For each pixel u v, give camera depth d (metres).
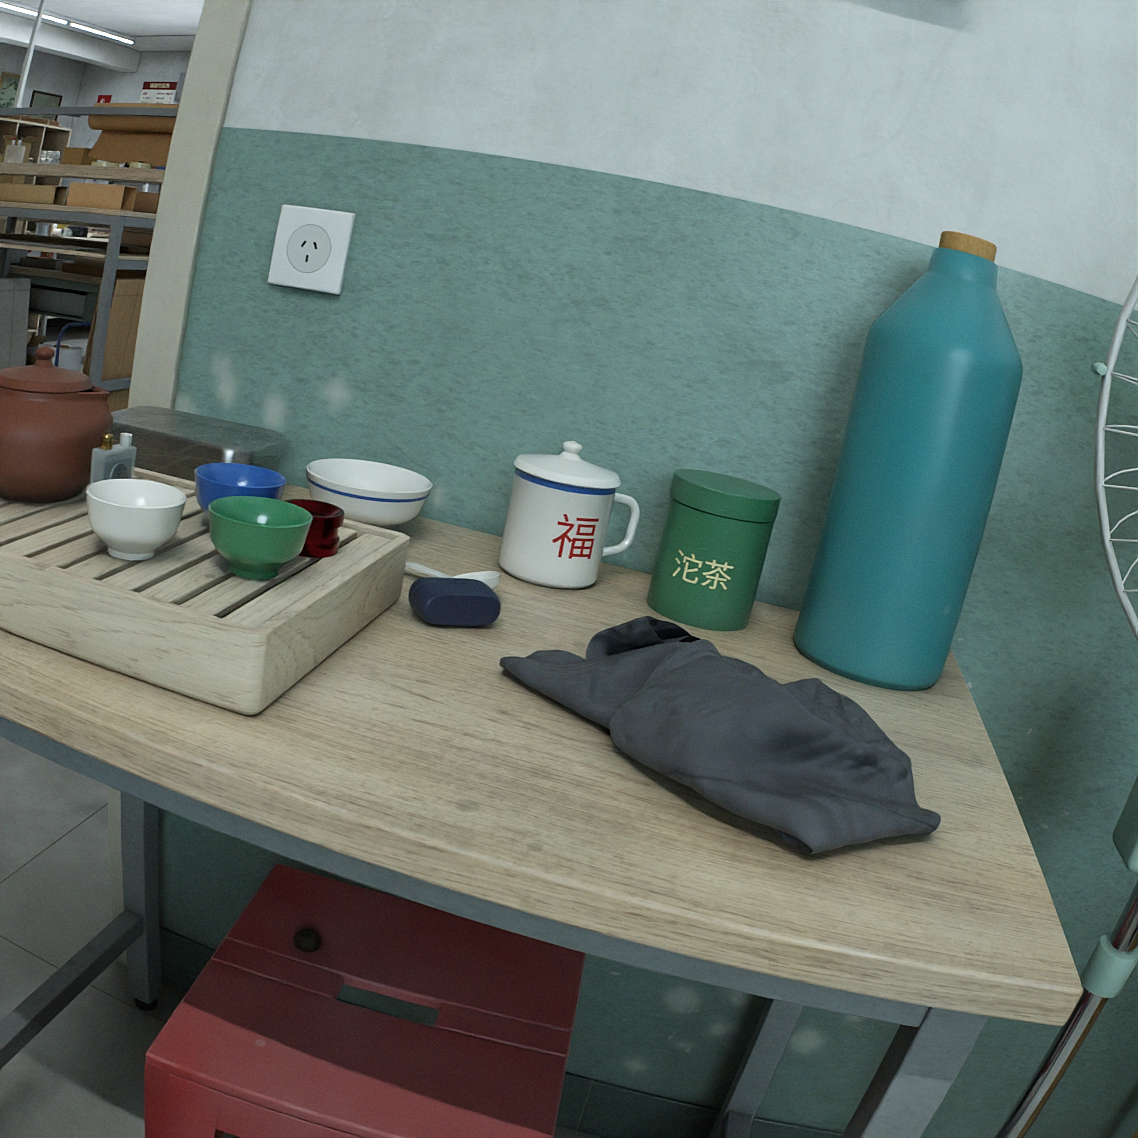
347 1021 0.708
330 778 0.497
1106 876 0.962
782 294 0.912
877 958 0.431
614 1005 1.119
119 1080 1.057
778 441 0.943
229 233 1.010
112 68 9.837
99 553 0.604
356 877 0.513
